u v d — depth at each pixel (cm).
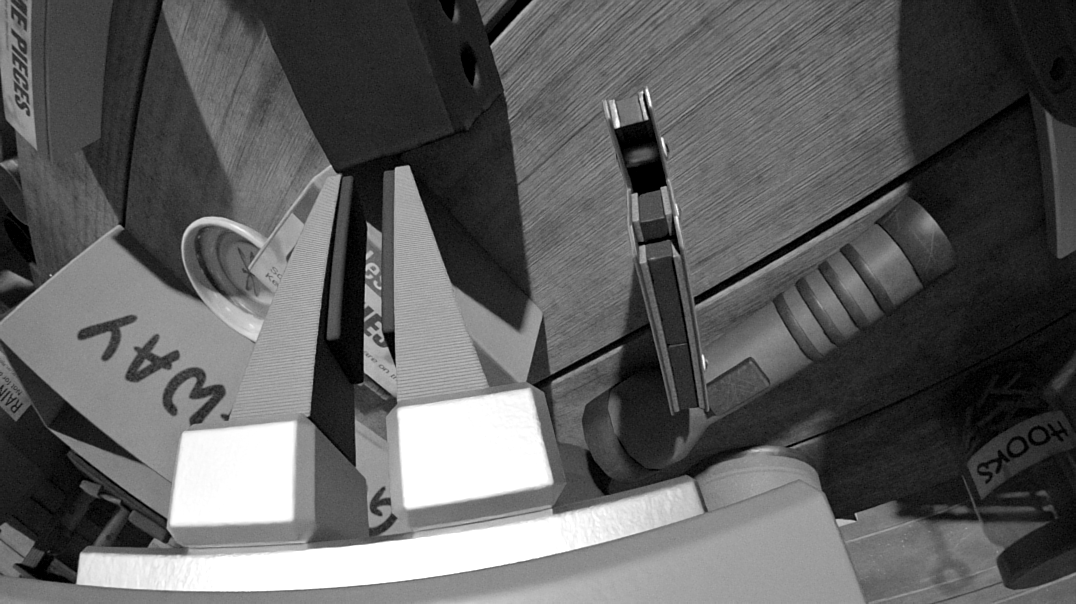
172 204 22.9
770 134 14.2
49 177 23.9
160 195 22.6
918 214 12.4
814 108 13.1
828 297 14.9
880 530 149.2
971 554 111.6
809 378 21.3
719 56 13.0
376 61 10.7
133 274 25.2
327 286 5.2
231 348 28.9
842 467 25.9
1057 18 6.6
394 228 5.8
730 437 25.9
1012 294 14.7
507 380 18.5
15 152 117.1
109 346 22.2
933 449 22.9
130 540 139.7
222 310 25.4
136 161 21.2
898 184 14.0
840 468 26.0
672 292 10.0
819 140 13.8
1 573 96.2
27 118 15.4
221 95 17.5
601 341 22.8
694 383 11.8
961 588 106.7
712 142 15.0
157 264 26.8
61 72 14.3
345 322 5.2
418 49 10.4
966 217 13.5
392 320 5.0
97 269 23.2
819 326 15.2
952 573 113.6
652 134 10.6
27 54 12.8
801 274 17.6
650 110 9.6
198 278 23.8
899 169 13.4
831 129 13.4
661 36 13.0
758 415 24.0
